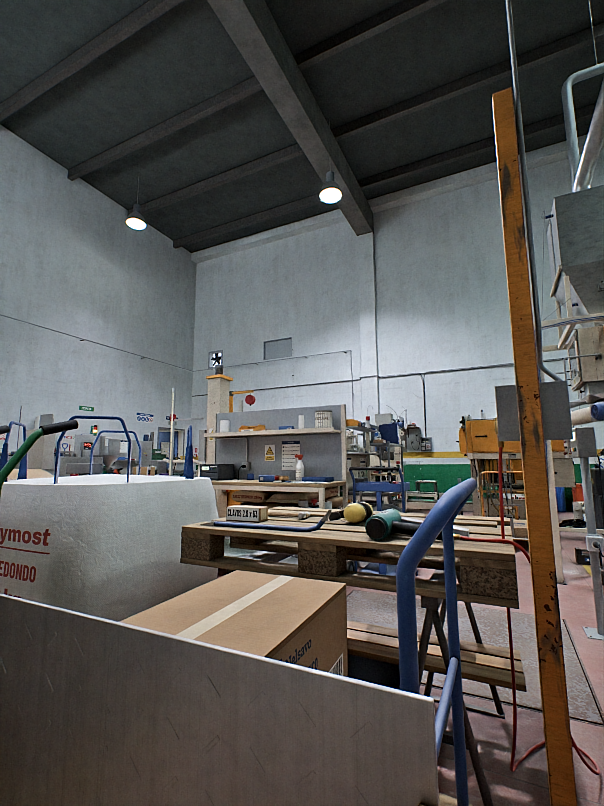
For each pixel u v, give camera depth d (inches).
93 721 24.88
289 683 19.54
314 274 471.50
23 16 257.74
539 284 365.12
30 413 345.72
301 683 19.28
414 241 422.52
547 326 148.38
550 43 276.08
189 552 62.67
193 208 452.96
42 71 293.92
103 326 416.77
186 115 326.23
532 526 45.67
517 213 50.57
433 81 303.32
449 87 304.36
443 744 59.52
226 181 397.37
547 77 300.66
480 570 44.69
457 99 318.51
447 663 46.94
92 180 407.30
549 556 44.61
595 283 151.73
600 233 150.70
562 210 157.33
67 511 62.44
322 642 38.72
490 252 387.40
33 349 351.61
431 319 404.39
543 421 48.53
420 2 244.98
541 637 44.01
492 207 391.83
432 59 286.74
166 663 22.93
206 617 36.24
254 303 504.93
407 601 23.15
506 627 100.95
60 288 377.62
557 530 139.64
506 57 285.61
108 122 338.17
